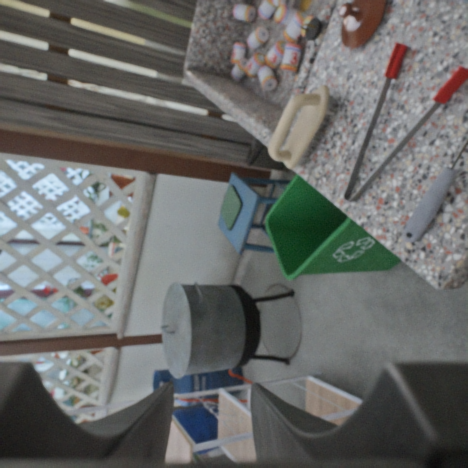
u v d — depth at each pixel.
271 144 0.679
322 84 0.684
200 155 1.879
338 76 0.646
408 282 1.390
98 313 2.496
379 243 1.218
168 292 1.983
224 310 1.779
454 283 0.463
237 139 1.903
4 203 1.872
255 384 0.139
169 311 1.899
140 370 2.926
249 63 1.273
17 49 1.368
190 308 1.706
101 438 0.063
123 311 2.478
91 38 1.432
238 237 1.773
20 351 2.384
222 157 1.931
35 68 1.421
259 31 1.238
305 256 1.362
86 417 3.082
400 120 0.524
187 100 1.699
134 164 1.954
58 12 1.351
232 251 2.561
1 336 2.304
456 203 0.445
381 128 0.554
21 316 2.286
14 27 1.330
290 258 1.326
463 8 0.450
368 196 0.570
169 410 0.131
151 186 2.034
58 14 1.370
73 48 1.429
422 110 0.493
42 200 1.928
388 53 0.549
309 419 0.089
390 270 1.466
